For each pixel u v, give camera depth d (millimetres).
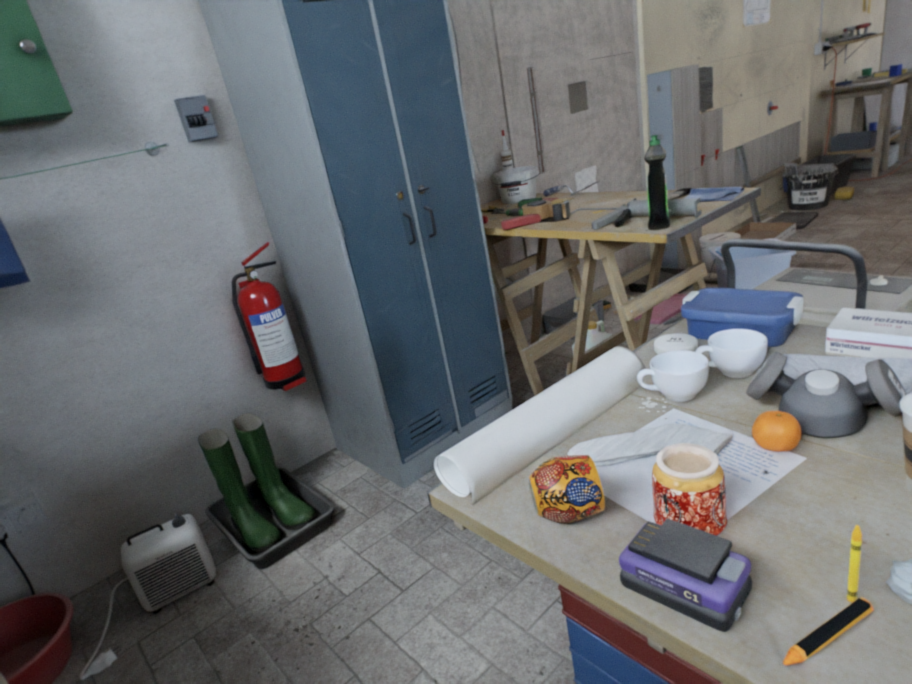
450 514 855
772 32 4418
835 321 1048
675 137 3520
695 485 679
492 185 2874
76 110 1743
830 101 5267
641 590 633
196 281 2043
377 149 1841
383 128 1842
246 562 1956
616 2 3219
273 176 1980
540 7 2858
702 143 4024
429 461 2231
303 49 1635
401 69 1848
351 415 2272
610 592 654
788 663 538
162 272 1968
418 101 1910
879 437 815
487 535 797
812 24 4838
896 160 5492
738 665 552
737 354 984
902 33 6340
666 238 1736
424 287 2058
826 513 705
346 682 1468
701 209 1931
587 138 3258
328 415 2452
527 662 1427
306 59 1645
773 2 4345
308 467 2430
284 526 2072
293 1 1595
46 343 1792
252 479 2310
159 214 1932
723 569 586
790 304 1094
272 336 2084
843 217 4264
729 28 4010
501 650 1470
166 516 2117
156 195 1917
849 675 527
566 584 700
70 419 1868
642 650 966
